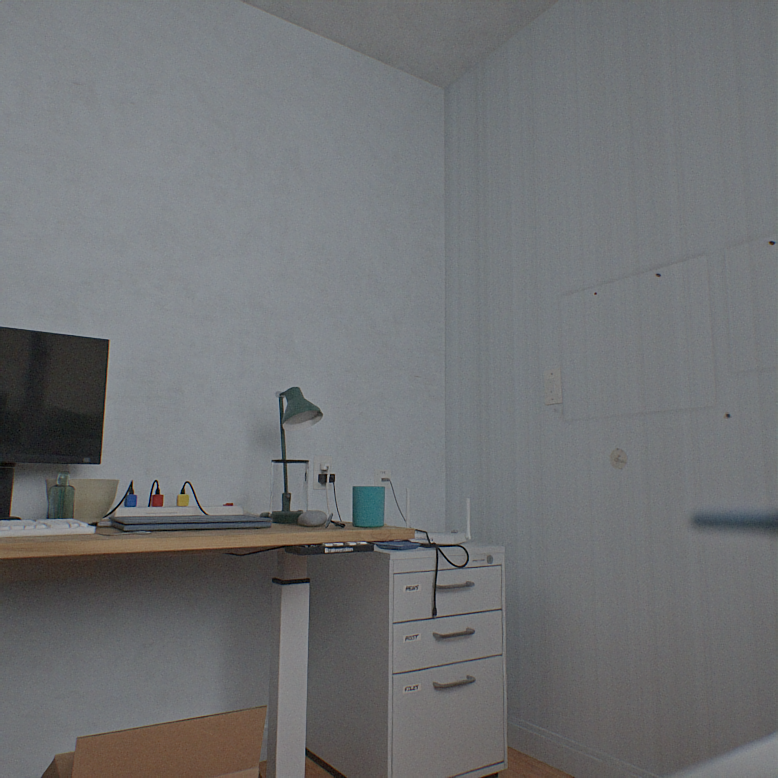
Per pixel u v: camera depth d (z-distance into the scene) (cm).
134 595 189.3
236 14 229.3
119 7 206.5
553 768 199.8
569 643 201.2
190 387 205.3
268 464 216.8
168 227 207.2
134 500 179.8
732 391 166.5
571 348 210.8
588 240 209.0
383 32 246.2
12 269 181.4
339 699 192.2
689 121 183.2
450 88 277.3
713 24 179.8
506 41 250.3
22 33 189.8
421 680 178.9
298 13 236.7
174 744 134.4
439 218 271.1
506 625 223.5
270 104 232.8
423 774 175.8
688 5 186.7
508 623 222.9
